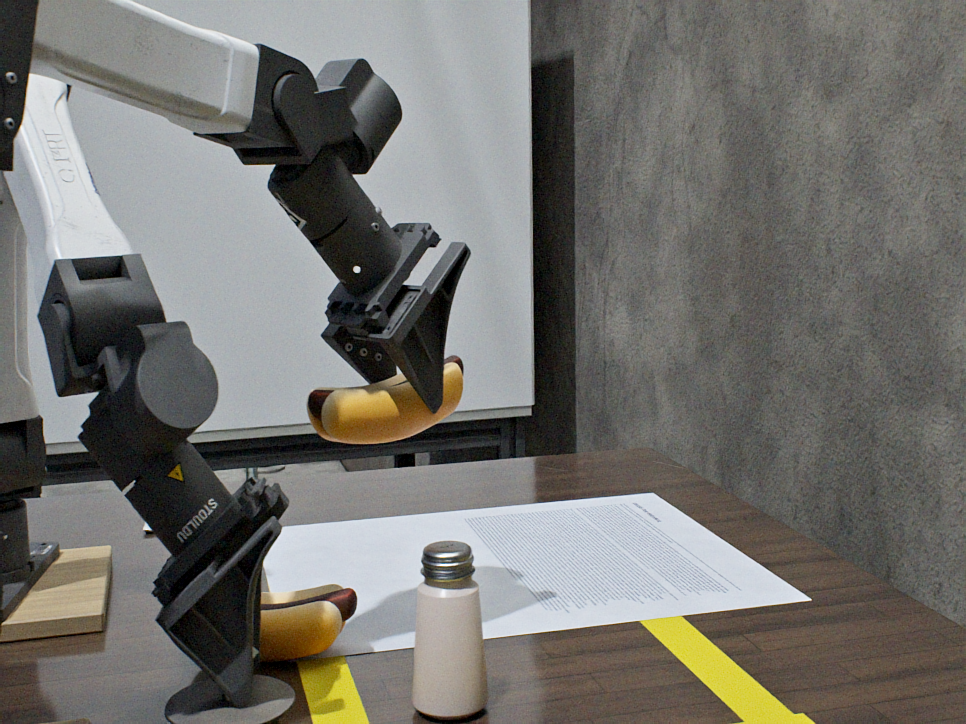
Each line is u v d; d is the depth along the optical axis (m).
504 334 2.311
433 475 1.593
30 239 0.935
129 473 0.865
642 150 2.093
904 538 1.427
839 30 1.503
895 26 1.395
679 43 1.934
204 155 2.119
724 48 1.791
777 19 1.643
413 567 1.233
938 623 1.062
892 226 1.419
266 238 2.166
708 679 0.958
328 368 2.225
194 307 2.145
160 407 0.807
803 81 1.589
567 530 1.345
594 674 0.972
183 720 0.864
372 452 2.283
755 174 1.722
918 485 1.396
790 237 1.639
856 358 1.504
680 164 1.953
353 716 0.906
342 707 0.922
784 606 1.109
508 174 2.276
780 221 1.662
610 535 1.324
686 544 1.288
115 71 0.800
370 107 0.979
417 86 2.209
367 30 2.172
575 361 2.464
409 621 1.089
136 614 1.121
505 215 2.284
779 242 1.668
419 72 2.207
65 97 0.982
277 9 2.124
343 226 0.961
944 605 1.362
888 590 1.144
